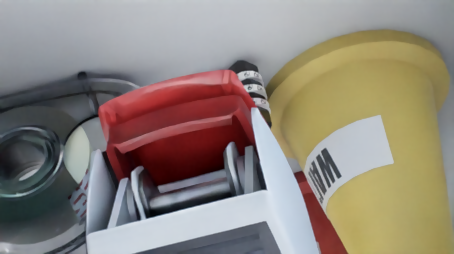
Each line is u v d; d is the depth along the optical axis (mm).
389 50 367
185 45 353
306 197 450
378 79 364
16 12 322
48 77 354
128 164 165
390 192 343
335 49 363
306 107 373
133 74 362
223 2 337
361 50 364
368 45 363
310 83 373
